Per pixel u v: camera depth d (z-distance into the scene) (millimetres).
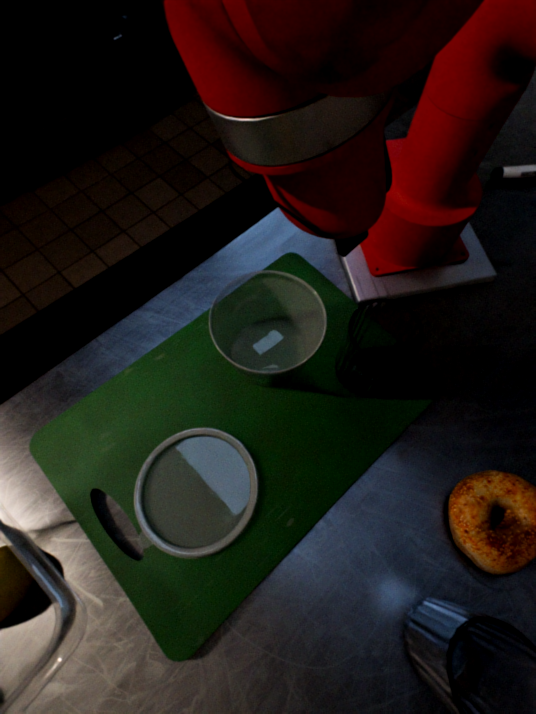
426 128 360
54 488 383
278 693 325
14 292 1515
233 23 97
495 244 525
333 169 156
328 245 517
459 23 90
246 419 405
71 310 1487
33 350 1415
